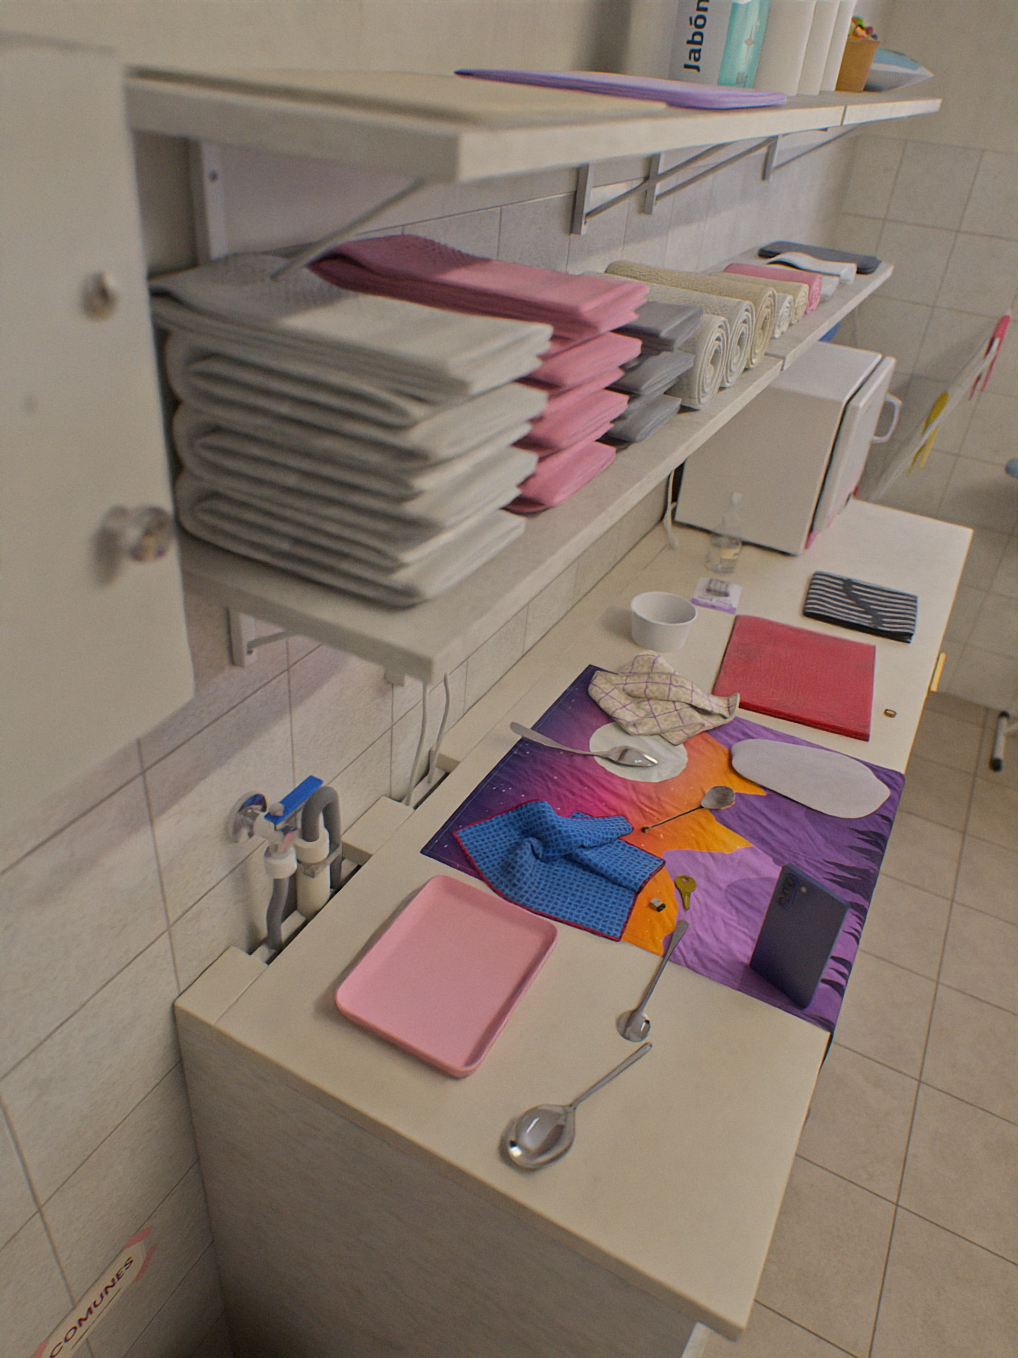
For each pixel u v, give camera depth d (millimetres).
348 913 1120
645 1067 985
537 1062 980
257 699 963
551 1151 899
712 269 1814
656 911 1161
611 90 814
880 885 2517
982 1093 2028
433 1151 894
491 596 705
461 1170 885
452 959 1074
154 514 532
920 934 2386
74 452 508
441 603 690
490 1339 1024
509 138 501
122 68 604
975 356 2728
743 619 1759
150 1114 1039
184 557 714
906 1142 1921
